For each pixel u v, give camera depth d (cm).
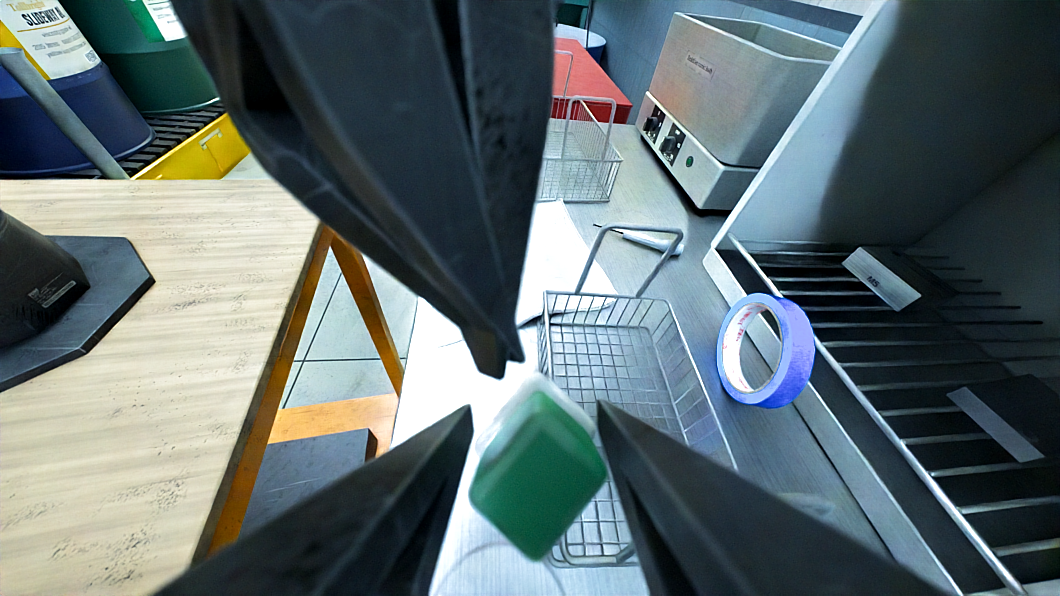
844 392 31.6
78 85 129.1
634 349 32.4
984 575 22.6
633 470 6.4
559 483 6.3
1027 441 22.1
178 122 175.2
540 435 6.4
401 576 5.8
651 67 123.9
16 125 121.6
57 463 22.3
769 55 37.9
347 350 125.4
